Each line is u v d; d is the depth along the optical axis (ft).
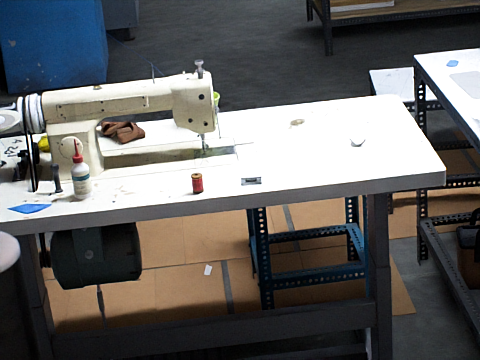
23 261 8.316
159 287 11.403
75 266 8.171
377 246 8.578
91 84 18.130
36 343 2.999
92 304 11.175
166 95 8.253
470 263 10.664
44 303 8.578
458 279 9.998
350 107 9.295
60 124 8.251
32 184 8.262
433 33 19.208
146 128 9.241
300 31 20.012
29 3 17.456
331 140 8.630
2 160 8.692
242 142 8.752
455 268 10.198
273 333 8.821
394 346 9.985
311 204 12.997
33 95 8.241
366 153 8.321
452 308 10.516
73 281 8.239
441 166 7.968
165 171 8.327
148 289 11.381
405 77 12.707
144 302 11.130
